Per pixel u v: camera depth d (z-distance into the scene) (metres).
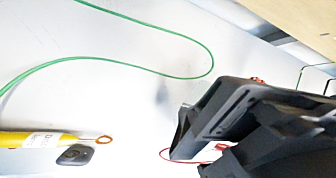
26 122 0.175
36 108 0.178
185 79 0.254
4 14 0.157
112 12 0.195
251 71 0.327
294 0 0.190
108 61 0.205
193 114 0.109
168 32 0.234
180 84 0.256
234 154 0.058
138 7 0.213
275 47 0.352
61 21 0.178
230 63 0.299
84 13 0.187
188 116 0.120
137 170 0.279
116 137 0.221
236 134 0.068
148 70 0.224
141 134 0.237
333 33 0.244
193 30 0.255
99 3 0.192
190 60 0.259
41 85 0.177
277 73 0.367
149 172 0.290
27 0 0.164
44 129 0.183
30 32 0.168
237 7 0.291
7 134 0.150
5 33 0.159
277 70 0.366
